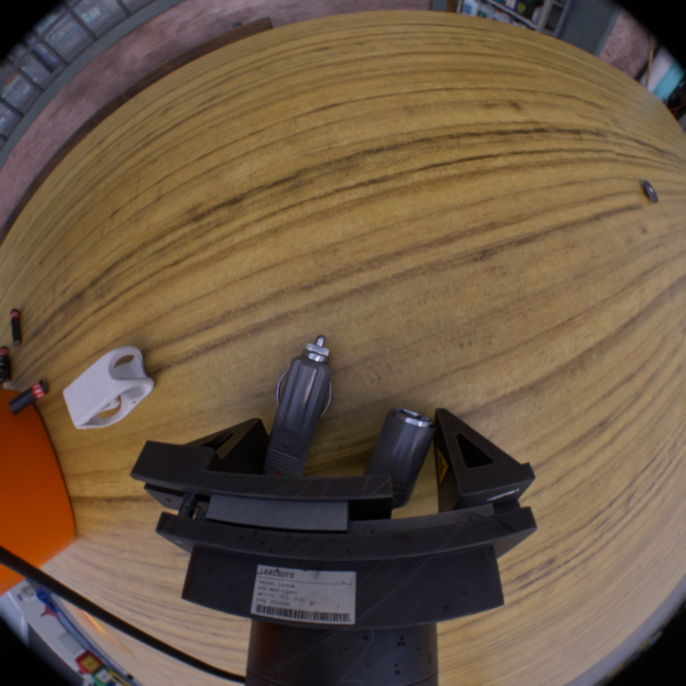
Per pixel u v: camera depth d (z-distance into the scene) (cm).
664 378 11.3
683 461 9.6
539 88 14.5
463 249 13.8
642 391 11.6
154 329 15.1
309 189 15.0
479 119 14.5
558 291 13.1
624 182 12.9
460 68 15.2
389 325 13.8
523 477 8.2
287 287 14.5
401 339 13.7
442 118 14.8
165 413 14.6
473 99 14.8
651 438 11.0
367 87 15.6
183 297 15.1
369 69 15.8
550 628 9.7
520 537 5.1
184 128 16.8
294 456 12.0
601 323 12.6
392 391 13.5
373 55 16.0
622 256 12.7
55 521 11.7
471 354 13.3
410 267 14.0
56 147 41.7
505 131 14.3
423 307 13.8
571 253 13.2
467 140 14.4
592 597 9.5
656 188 12.3
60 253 17.3
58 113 30.7
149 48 32.6
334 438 13.6
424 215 14.2
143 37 27.3
